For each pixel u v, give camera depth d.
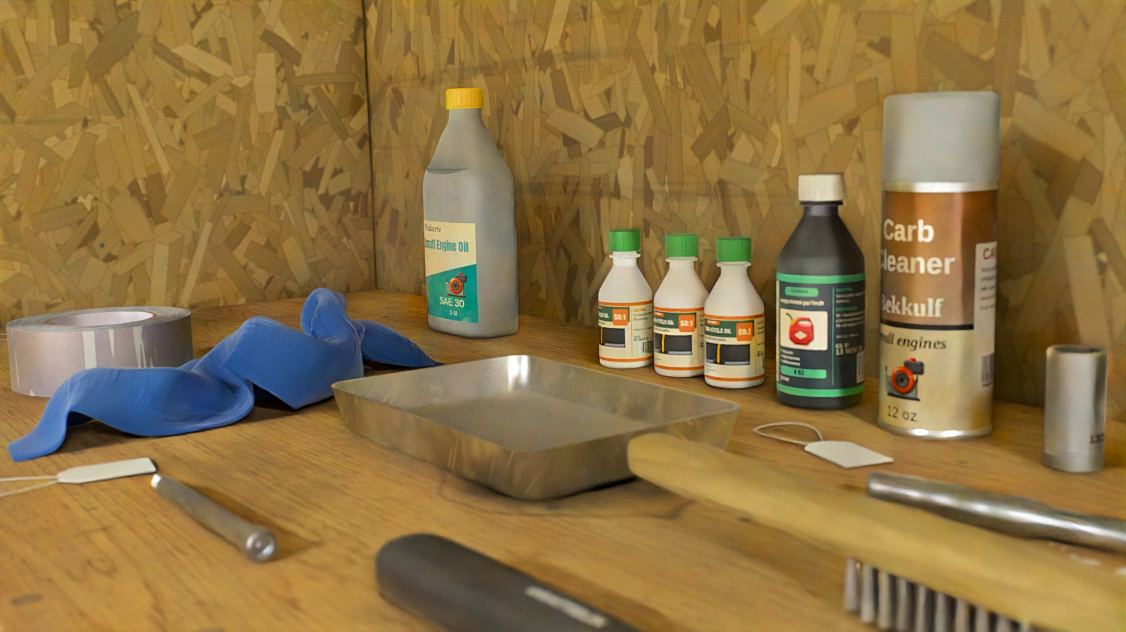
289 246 1.438
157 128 1.330
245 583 0.470
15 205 1.249
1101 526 0.475
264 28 1.393
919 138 0.649
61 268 1.283
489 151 1.050
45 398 0.842
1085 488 0.568
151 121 1.325
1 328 1.253
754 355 0.813
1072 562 0.362
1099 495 0.556
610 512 0.549
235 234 1.396
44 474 0.640
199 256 1.373
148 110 1.322
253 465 0.647
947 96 0.641
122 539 0.528
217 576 0.479
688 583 0.458
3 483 0.624
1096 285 0.722
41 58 1.251
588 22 1.104
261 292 1.423
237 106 1.383
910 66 0.816
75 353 0.840
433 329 1.119
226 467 0.645
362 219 1.494
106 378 0.715
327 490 0.596
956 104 0.640
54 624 0.434
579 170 1.139
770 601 0.438
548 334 1.072
